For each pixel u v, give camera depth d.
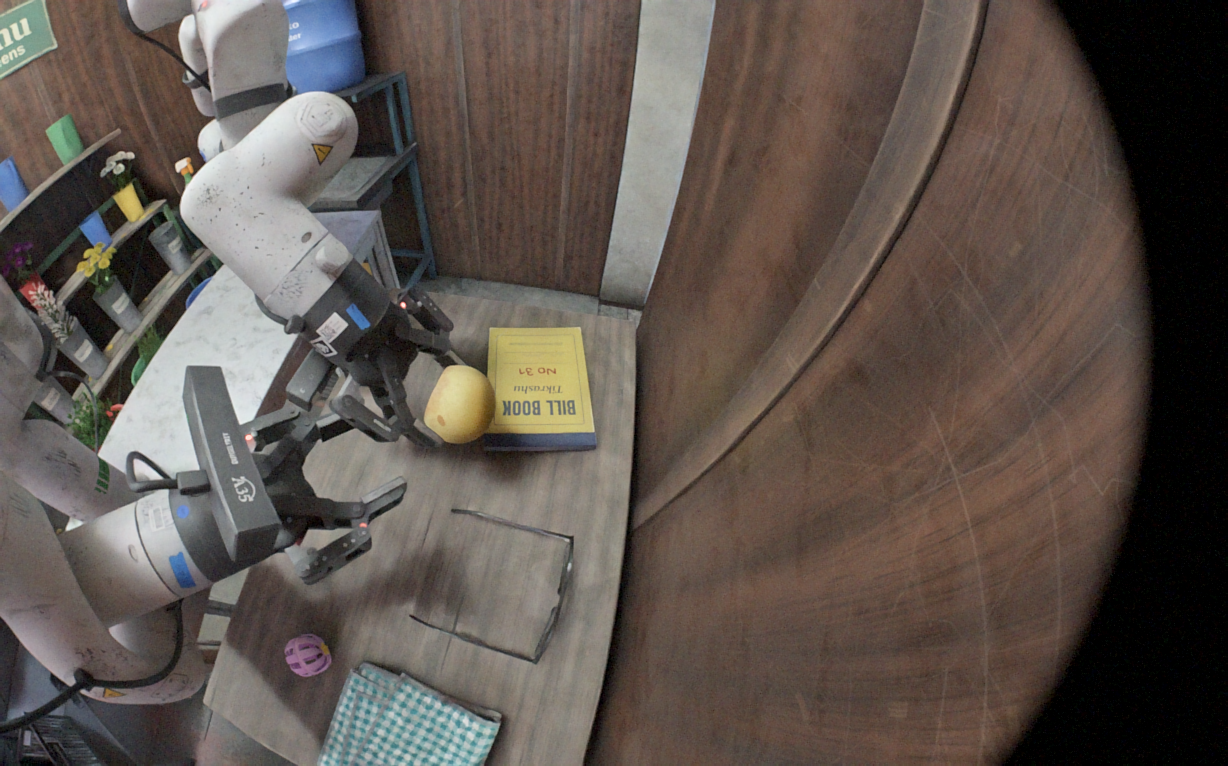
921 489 0.065
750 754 0.080
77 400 0.689
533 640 0.309
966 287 0.056
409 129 1.357
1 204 0.484
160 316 1.397
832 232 0.134
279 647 0.290
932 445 0.065
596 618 0.320
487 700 0.269
